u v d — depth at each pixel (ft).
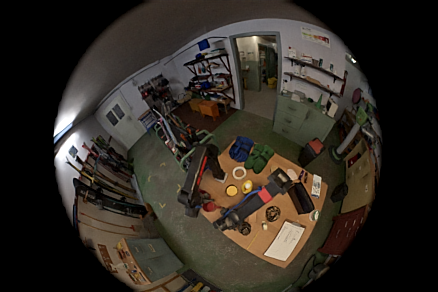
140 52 2.559
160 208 4.510
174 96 11.701
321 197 1.350
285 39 1.828
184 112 10.893
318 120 3.017
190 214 1.125
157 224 3.846
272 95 9.655
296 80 3.405
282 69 3.539
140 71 6.355
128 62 2.682
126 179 5.908
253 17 1.372
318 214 1.051
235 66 5.477
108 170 3.909
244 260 2.171
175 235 3.419
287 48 2.242
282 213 1.590
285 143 5.429
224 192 2.286
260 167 2.277
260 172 2.298
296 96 3.623
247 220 1.737
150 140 9.166
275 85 10.888
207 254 2.654
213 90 6.699
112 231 1.293
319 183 1.596
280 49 2.572
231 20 1.975
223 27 2.937
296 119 4.135
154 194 5.162
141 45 1.855
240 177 2.360
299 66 2.615
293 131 4.786
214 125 7.938
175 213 4.251
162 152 7.431
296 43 1.604
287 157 4.838
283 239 1.160
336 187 2.350
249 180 2.191
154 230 3.439
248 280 1.201
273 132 6.198
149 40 1.847
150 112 9.539
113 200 2.304
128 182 5.921
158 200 4.861
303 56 1.799
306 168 4.044
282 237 1.204
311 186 1.671
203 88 7.016
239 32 2.912
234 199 2.124
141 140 9.877
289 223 1.361
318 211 1.097
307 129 3.905
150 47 2.733
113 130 6.927
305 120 3.692
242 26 2.398
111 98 5.209
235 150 2.683
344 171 2.507
